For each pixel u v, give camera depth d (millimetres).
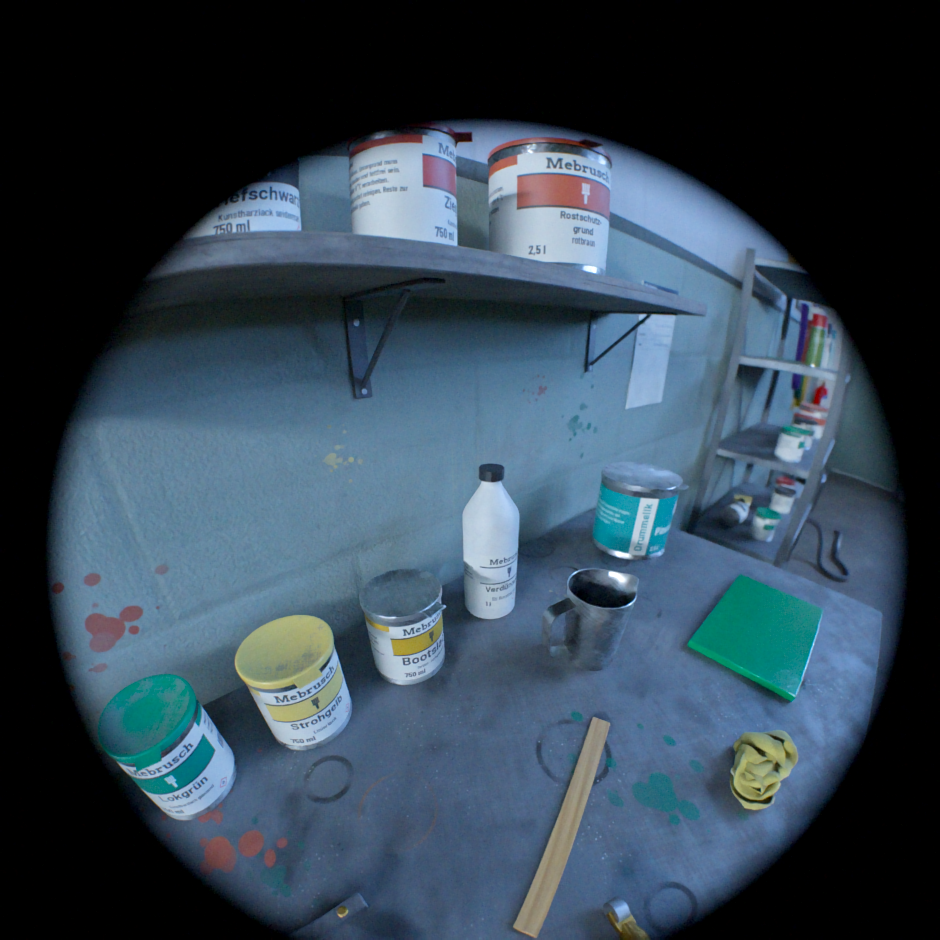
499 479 514
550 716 455
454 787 380
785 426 1334
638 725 438
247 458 413
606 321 754
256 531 452
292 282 279
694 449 1415
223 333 348
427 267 272
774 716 435
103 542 338
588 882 299
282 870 301
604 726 435
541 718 453
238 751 406
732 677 495
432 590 481
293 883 292
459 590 678
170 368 327
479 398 610
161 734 293
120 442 320
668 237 791
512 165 366
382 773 393
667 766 392
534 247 402
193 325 326
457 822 349
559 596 661
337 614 584
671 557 770
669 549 799
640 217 698
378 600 464
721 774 378
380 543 588
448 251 277
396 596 471
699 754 401
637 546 747
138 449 335
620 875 302
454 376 561
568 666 524
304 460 460
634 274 757
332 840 330
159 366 320
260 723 441
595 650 491
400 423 531
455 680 504
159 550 382
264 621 503
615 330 787
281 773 387
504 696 482
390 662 479
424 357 515
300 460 457
